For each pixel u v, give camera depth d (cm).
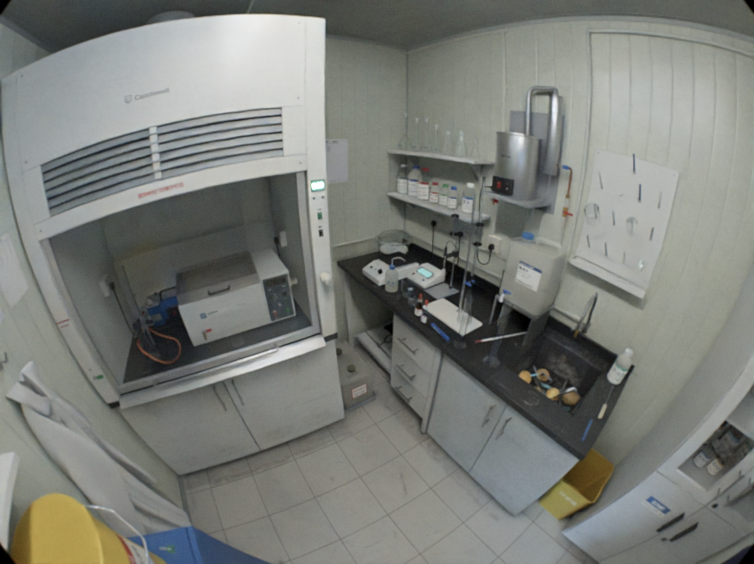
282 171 91.9
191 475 126.2
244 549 92.4
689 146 54.1
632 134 74.3
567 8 65.2
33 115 31.1
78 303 69.6
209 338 120.5
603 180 92.2
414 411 188.4
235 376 117.3
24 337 39.0
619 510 62.2
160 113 60.1
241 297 123.0
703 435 37.7
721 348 48.4
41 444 31.1
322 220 108.5
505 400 98.4
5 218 33.5
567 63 84.9
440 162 177.8
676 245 70.4
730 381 33.6
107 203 60.5
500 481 110.3
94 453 45.5
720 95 33.5
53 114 36.4
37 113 32.0
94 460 44.7
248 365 112.3
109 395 78.3
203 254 144.9
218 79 65.6
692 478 38.1
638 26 48.4
